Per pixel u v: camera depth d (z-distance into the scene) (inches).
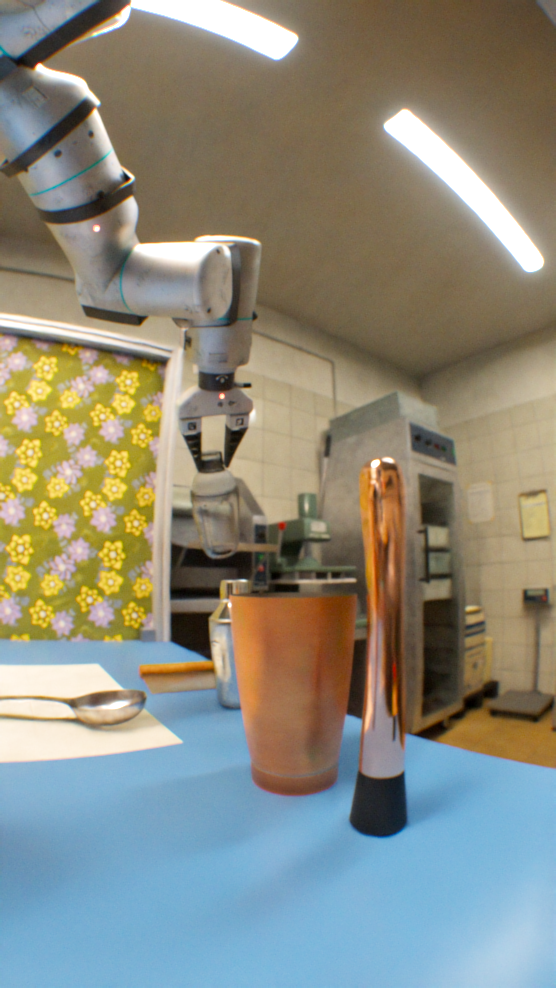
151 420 43.61
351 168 52.64
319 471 100.37
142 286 15.72
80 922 4.02
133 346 41.39
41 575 34.65
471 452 117.57
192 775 11.54
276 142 47.01
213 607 50.09
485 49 22.47
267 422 93.18
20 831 6.38
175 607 47.04
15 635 32.13
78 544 37.36
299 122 42.69
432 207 60.16
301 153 49.56
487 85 29.46
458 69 27.88
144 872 6.14
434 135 42.62
